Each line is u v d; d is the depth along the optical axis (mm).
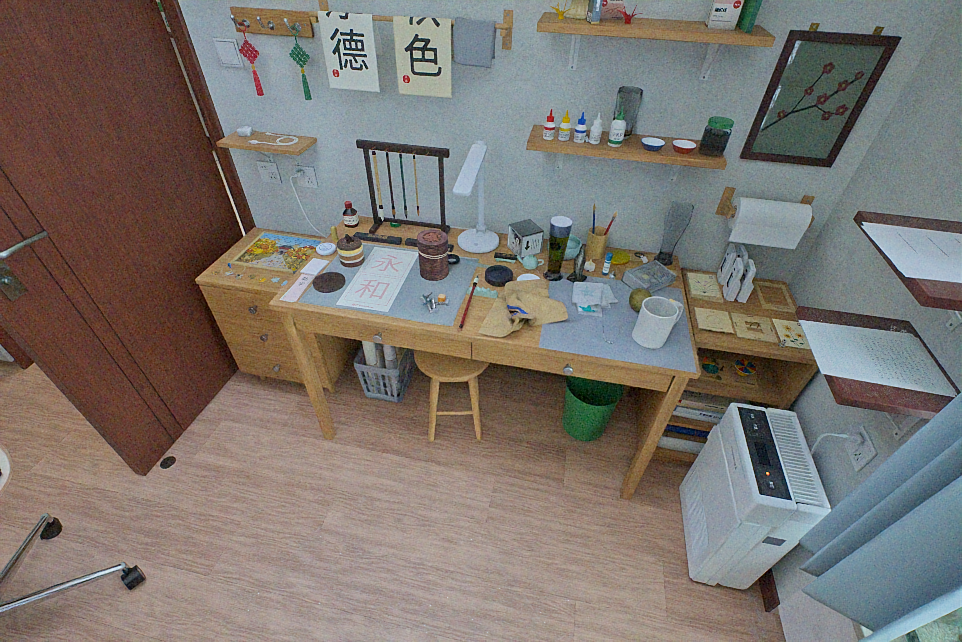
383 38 1450
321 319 1475
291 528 1674
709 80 1344
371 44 1384
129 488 1774
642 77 1374
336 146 1724
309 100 1630
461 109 1543
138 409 1720
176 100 1645
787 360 1411
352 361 2294
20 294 1274
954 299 750
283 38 1512
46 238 1319
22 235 1263
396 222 1770
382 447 1933
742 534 1311
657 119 1440
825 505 1192
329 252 1640
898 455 897
